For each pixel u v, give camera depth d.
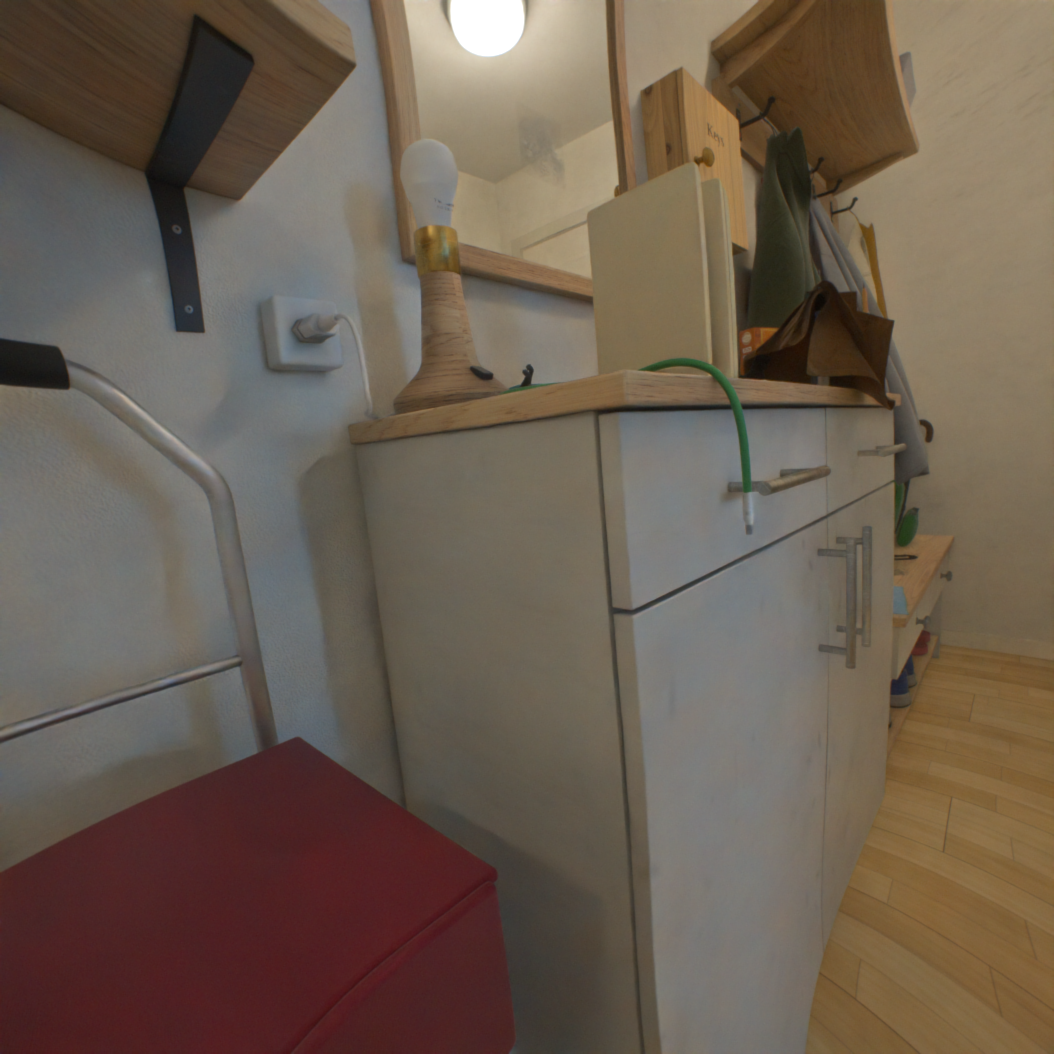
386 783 0.649
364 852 0.297
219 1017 0.217
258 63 0.347
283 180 0.534
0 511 0.398
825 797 0.771
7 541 0.401
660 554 0.402
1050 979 0.897
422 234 0.536
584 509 0.388
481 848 0.558
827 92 1.380
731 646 0.500
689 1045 0.470
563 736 0.444
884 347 0.676
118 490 0.446
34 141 0.419
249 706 0.434
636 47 0.981
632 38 0.971
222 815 0.337
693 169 0.495
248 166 0.448
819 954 0.790
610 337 0.601
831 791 0.793
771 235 1.213
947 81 1.818
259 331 0.527
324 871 0.283
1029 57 1.736
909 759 1.367
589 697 0.417
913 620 1.300
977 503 1.907
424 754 0.602
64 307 0.419
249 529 0.528
